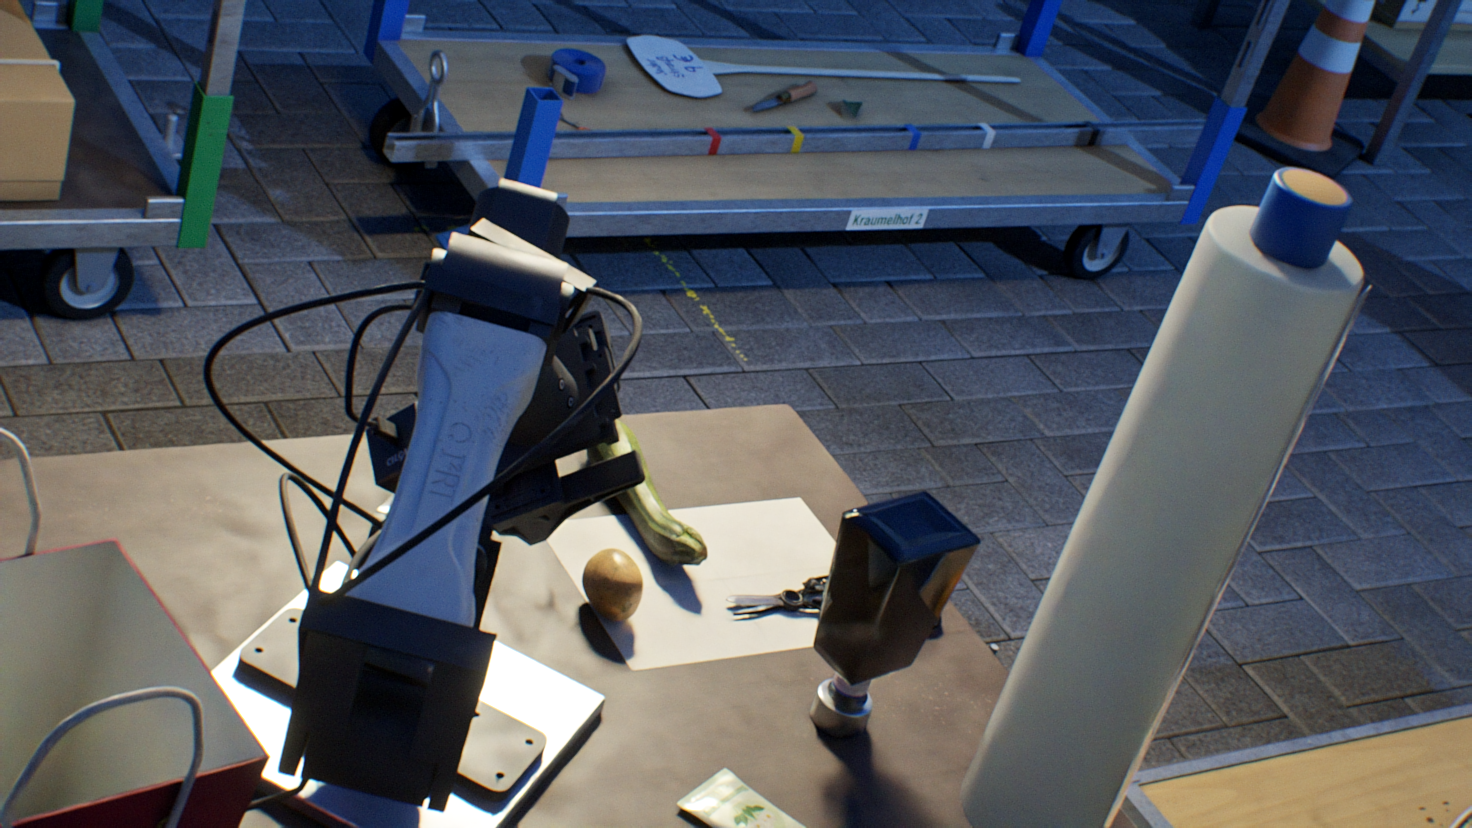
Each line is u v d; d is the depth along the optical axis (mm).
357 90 4051
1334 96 4919
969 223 3876
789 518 1876
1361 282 1349
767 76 4063
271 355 3312
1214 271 1342
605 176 3590
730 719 1649
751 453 1940
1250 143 4935
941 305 3982
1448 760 2681
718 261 3897
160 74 3904
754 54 4126
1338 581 3596
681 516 1837
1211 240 1346
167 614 1207
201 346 3284
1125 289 4226
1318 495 3801
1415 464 3975
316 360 3334
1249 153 4913
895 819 1609
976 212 3869
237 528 1676
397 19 3758
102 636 1258
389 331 3445
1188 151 4835
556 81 3778
